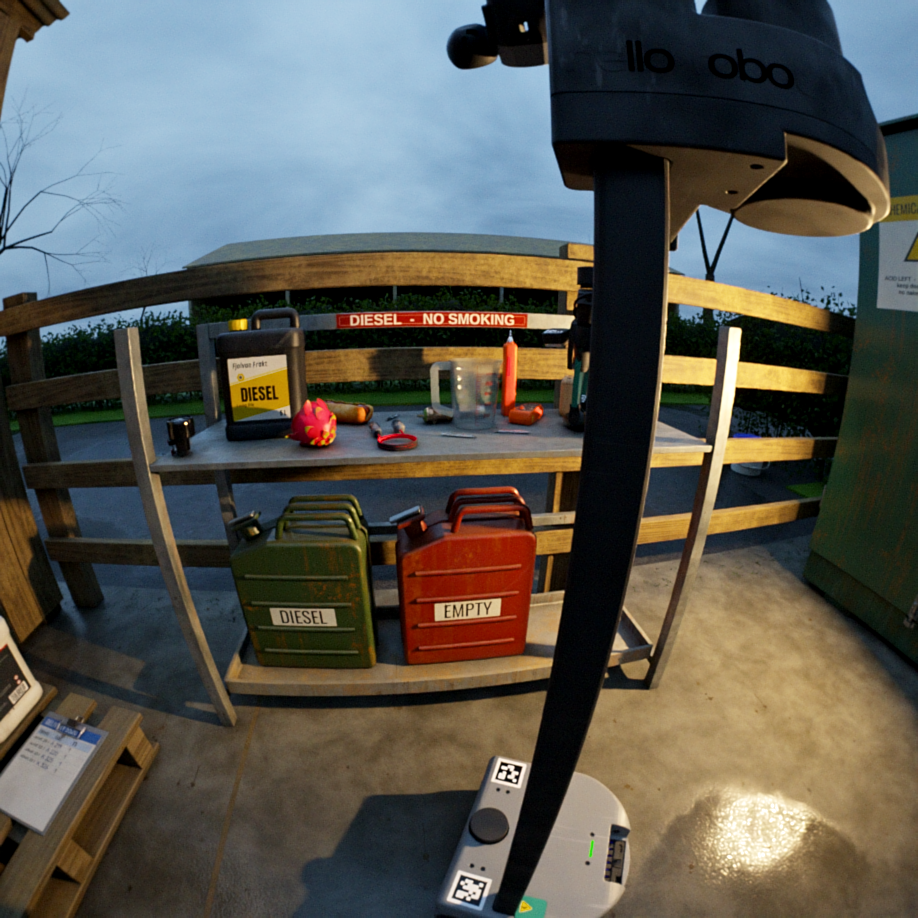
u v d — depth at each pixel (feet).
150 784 2.335
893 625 3.273
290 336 2.685
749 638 4.048
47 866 1.154
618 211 0.568
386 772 2.834
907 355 3.084
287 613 3.225
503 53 0.834
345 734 3.170
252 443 2.765
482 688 3.743
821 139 0.380
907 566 3.137
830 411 8.304
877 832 1.527
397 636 3.951
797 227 0.713
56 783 1.710
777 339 9.810
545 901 1.520
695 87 0.418
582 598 0.788
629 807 2.427
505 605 3.458
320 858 2.079
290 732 3.124
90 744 2.119
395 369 3.815
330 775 2.761
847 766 2.191
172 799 2.269
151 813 2.100
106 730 2.298
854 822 1.702
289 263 3.381
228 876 1.812
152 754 2.560
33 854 1.174
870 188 0.449
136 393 2.163
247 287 3.388
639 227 0.566
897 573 3.268
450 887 1.629
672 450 2.753
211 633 4.235
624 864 1.768
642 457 0.673
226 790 2.469
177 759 2.631
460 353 3.845
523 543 3.284
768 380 4.370
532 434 2.998
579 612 0.799
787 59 0.346
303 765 2.820
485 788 2.271
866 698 2.787
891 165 2.626
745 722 2.975
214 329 3.200
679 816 2.268
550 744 0.941
